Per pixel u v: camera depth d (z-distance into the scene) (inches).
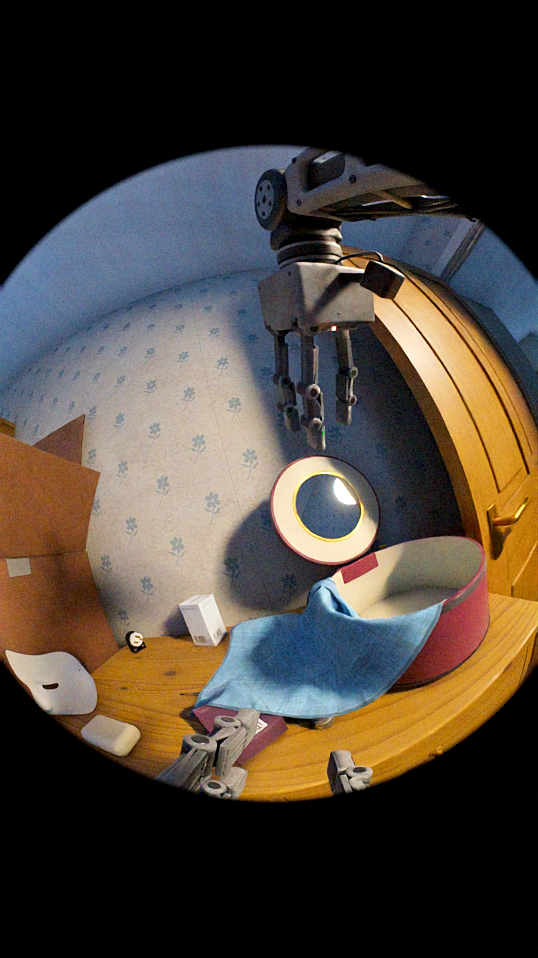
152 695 7.72
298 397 24.90
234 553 20.68
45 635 7.57
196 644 14.84
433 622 5.06
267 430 23.75
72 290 19.31
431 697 3.95
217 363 25.67
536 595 9.72
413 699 4.37
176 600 19.17
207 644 14.53
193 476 22.25
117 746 2.54
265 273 31.82
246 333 27.14
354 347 27.51
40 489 11.12
